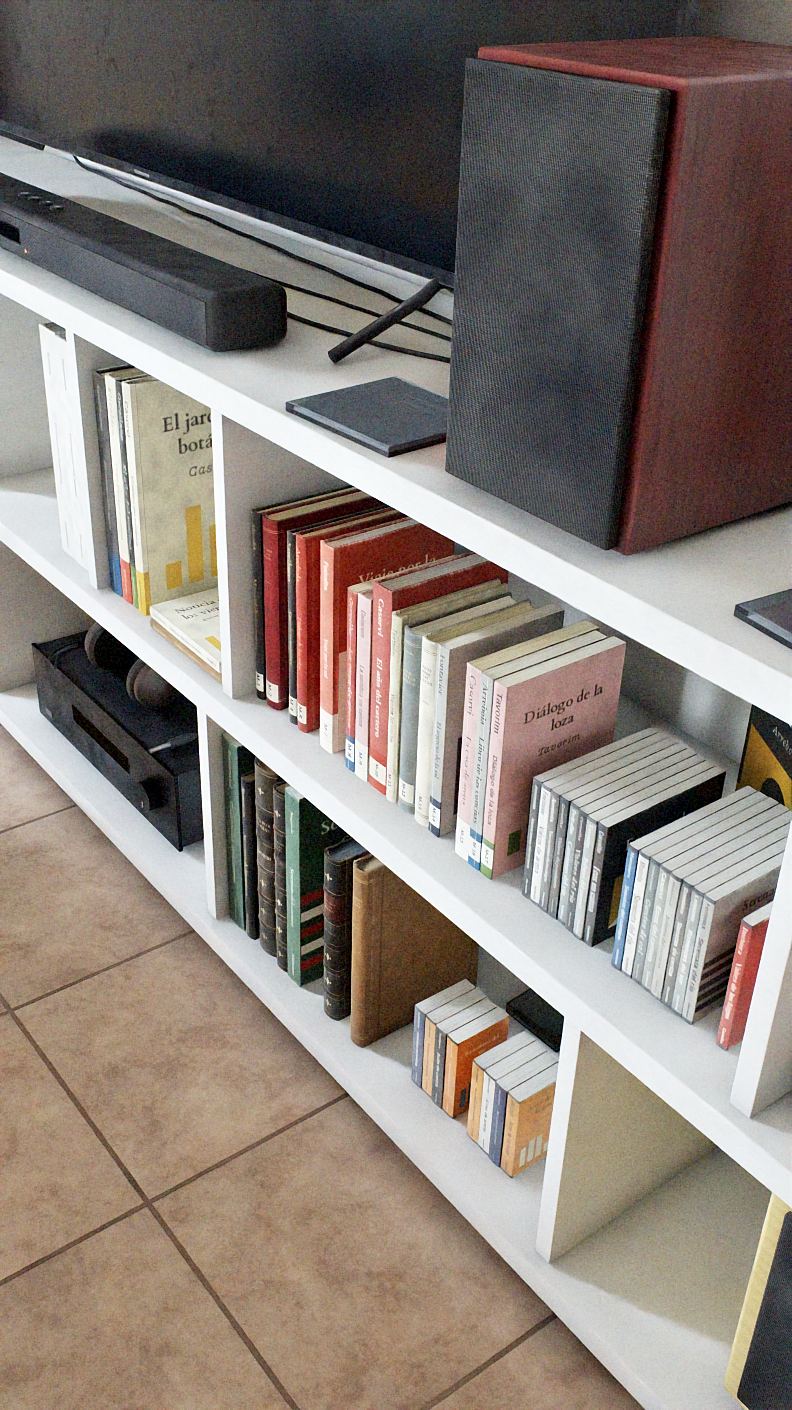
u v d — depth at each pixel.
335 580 1.291
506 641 1.211
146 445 1.534
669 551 0.972
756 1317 1.096
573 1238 1.296
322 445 1.155
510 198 0.910
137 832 1.848
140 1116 1.490
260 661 1.453
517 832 1.215
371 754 1.327
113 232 1.506
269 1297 1.305
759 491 1.007
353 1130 1.482
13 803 1.982
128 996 1.648
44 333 1.630
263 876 1.590
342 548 1.278
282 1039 1.595
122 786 1.893
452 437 1.035
